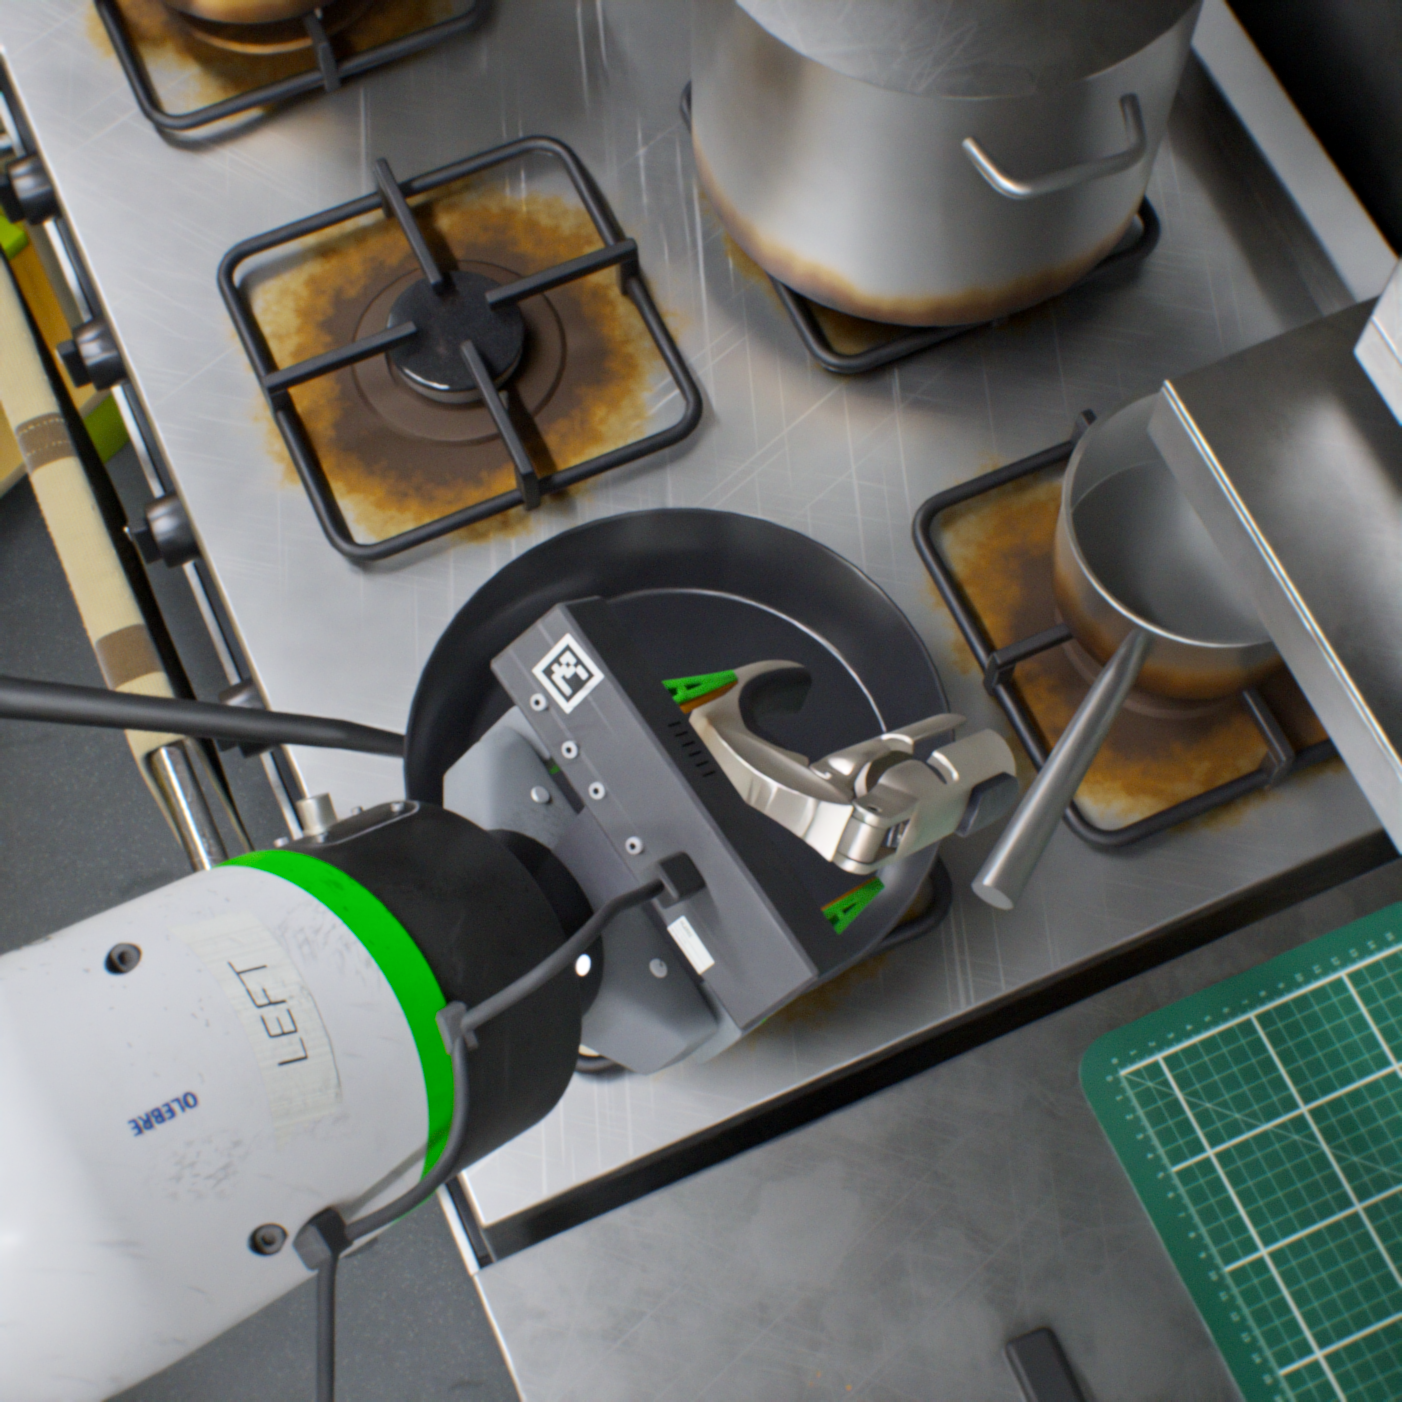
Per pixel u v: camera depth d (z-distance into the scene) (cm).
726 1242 108.8
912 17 107.9
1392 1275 107.8
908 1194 109.7
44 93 137.3
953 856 118.6
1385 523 67.3
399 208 129.0
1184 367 129.7
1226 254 132.6
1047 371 129.6
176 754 138.5
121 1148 50.9
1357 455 68.2
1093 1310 107.6
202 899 57.7
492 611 115.5
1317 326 69.9
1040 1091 111.6
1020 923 117.2
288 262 132.6
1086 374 129.6
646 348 130.3
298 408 128.9
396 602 124.2
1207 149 135.4
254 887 58.5
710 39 116.1
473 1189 112.1
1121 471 122.0
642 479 127.1
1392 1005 112.8
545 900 62.8
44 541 224.2
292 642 123.3
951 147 111.1
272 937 56.8
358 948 57.8
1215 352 130.1
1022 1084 111.7
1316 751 118.9
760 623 118.6
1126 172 119.6
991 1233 109.0
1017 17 107.9
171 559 132.6
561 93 137.1
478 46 138.5
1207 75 132.8
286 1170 54.3
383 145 135.7
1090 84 108.8
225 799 148.6
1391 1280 107.7
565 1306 107.7
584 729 64.8
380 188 130.9
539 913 62.5
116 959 54.9
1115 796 119.8
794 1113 118.3
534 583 116.4
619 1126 113.2
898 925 115.6
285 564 125.1
